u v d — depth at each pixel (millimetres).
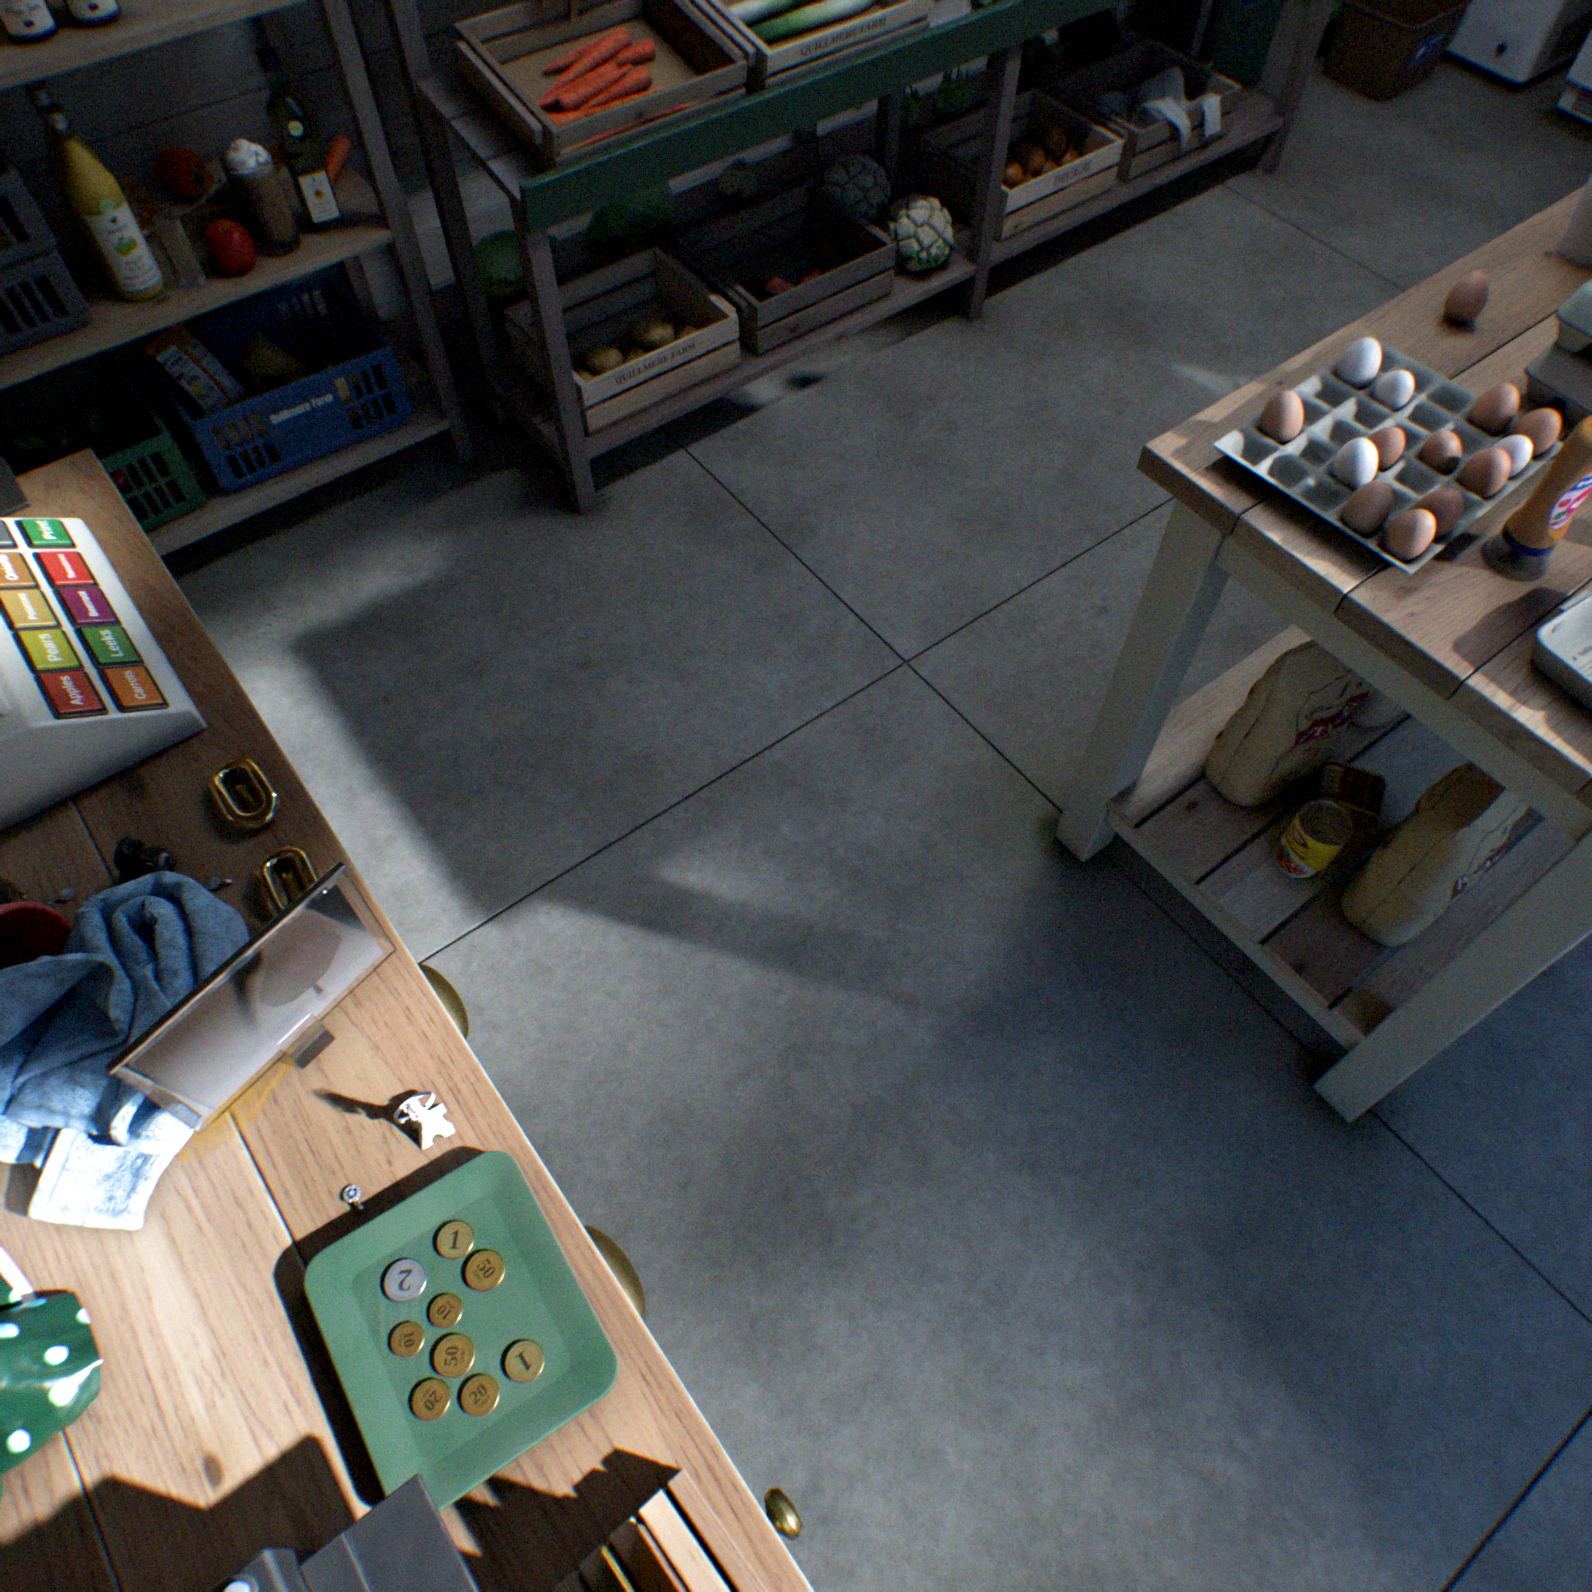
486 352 2379
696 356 2433
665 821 1976
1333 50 3341
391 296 2556
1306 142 3202
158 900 813
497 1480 673
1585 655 1124
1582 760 1061
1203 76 2899
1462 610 1160
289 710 2097
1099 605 2257
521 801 1995
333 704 2105
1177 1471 1458
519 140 1885
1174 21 3183
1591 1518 1435
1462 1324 1555
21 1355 672
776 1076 1733
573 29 1987
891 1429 1480
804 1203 1633
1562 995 1818
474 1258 726
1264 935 1653
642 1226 1613
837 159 2635
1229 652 2195
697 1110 1704
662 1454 681
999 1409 1494
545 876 1915
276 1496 668
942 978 1823
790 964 1833
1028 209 2654
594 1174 1652
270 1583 579
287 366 2356
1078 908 1893
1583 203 1446
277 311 2331
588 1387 687
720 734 2078
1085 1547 1413
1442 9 3324
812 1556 1405
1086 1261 1594
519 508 2387
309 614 2223
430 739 2065
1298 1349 1536
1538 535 1140
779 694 2129
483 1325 707
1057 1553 1409
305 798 929
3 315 1871
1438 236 2959
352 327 2398
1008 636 2211
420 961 1833
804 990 1809
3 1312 696
